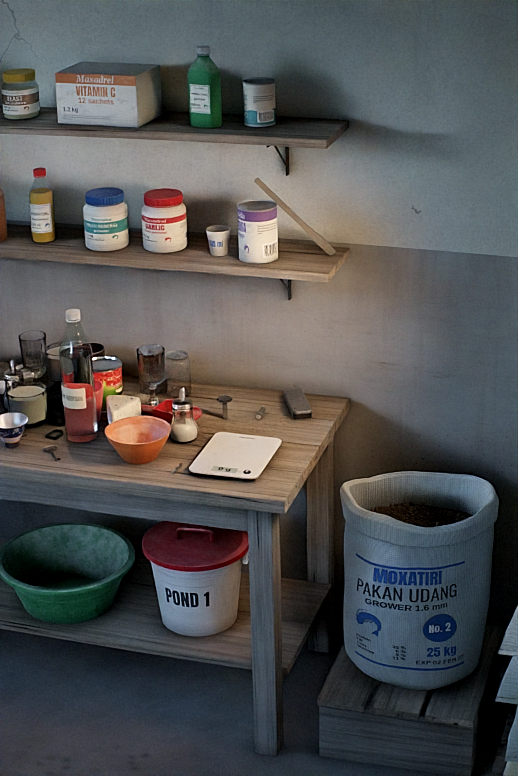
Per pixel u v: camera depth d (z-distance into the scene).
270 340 3.968
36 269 4.092
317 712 3.962
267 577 3.575
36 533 4.142
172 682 4.106
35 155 3.955
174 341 4.054
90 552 4.165
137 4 3.703
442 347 3.831
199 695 4.047
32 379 4.090
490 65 3.504
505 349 3.782
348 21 3.564
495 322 3.761
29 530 4.142
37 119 3.758
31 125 3.700
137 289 4.024
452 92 3.559
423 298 3.794
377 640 3.653
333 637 4.257
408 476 3.753
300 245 3.818
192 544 3.864
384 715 3.674
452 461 3.950
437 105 3.583
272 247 3.696
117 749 3.829
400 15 3.520
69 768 3.755
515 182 3.602
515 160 3.580
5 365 4.217
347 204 3.754
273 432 3.777
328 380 3.964
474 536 3.566
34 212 3.856
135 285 4.021
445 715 3.607
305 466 3.602
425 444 3.954
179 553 3.823
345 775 3.709
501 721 3.893
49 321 4.145
